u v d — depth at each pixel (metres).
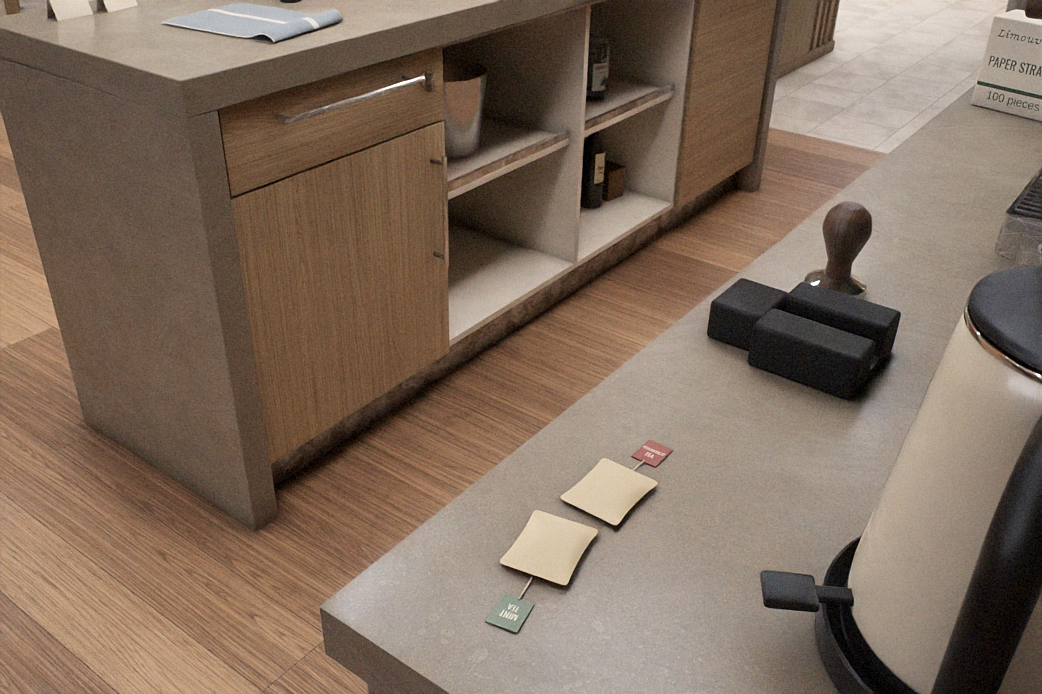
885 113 4.422
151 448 2.084
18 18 1.793
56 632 1.710
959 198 1.114
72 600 1.776
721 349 0.813
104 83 1.597
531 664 0.524
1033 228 0.878
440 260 2.169
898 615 0.474
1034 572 0.348
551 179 2.634
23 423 2.244
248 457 1.854
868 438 0.708
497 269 2.670
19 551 1.883
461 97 2.292
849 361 0.733
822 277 0.892
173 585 1.813
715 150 3.194
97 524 1.953
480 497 0.643
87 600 1.776
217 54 1.599
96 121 1.662
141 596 1.787
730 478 0.665
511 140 2.513
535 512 0.624
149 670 1.643
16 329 2.611
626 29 2.946
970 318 0.431
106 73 1.581
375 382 2.123
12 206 3.324
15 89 1.791
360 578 0.577
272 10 1.854
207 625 1.730
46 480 2.069
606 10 2.960
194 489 2.037
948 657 0.386
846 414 0.734
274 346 1.834
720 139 3.198
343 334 1.984
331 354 1.974
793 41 4.886
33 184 1.907
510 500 0.641
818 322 0.805
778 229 3.277
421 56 1.900
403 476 2.103
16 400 2.324
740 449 0.694
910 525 0.463
